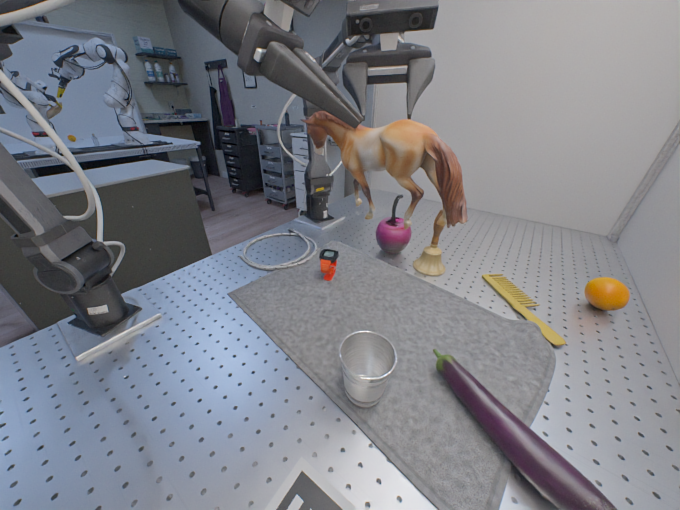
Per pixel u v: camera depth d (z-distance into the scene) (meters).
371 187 1.296
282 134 3.183
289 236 0.827
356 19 0.356
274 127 2.604
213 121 3.764
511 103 0.848
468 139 0.962
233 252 0.735
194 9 0.266
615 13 0.658
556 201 0.881
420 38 0.924
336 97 0.288
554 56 0.749
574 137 0.792
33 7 0.249
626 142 0.734
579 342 0.464
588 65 0.718
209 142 4.176
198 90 3.864
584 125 0.769
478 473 0.295
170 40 3.747
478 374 0.403
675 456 0.314
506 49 0.803
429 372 0.406
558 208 0.885
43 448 0.317
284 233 0.828
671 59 0.636
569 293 0.585
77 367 0.414
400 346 0.449
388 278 0.623
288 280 0.613
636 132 0.715
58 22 2.913
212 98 3.605
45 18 2.734
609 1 0.656
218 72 3.368
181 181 1.520
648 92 0.676
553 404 0.368
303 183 2.613
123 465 0.303
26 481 0.290
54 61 1.954
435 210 1.035
